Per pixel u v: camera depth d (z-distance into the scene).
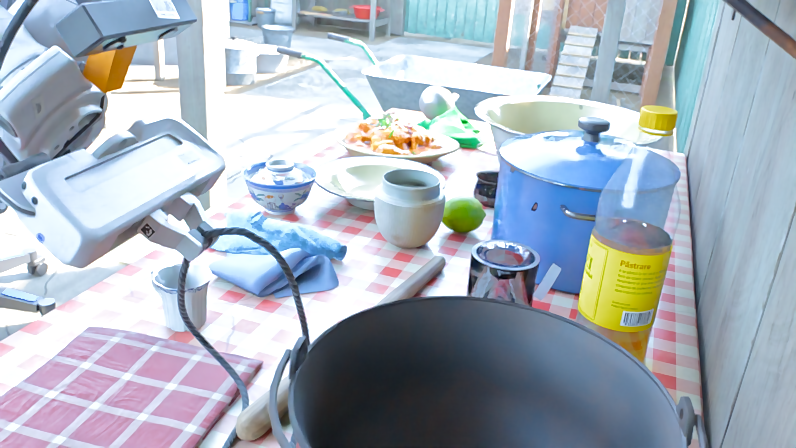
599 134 0.933
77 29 0.470
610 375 0.531
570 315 0.861
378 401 0.575
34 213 0.490
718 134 1.108
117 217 0.513
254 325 0.792
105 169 0.547
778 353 0.504
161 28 0.532
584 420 0.553
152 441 0.599
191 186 0.600
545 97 1.497
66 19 0.469
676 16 6.970
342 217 1.094
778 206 0.592
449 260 0.980
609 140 0.951
